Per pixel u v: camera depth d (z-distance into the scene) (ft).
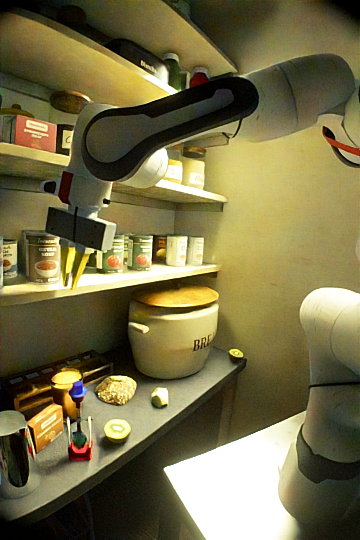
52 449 1.755
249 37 3.040
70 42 1.597
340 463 1.165
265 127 1.236
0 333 2.321
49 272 1.871
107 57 1.788
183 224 3.912
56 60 1.812
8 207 2.235
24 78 2.060
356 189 2.516
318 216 2.770
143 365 2.794
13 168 1.823
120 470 3.862
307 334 1.450
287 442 1.886
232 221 3.413
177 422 2.305
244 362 3.345
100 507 3.123
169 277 2.705
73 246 1.730
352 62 2.377
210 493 1.452
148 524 2.945
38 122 1.666
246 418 3.465
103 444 1.865
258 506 1.361
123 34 2.566
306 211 2.844
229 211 3.430
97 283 2.037
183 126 1.120
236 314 3.468
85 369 2.816
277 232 3.063
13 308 2.391
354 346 1.069
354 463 1.155
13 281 1.881
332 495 1.185
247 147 3.211
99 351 3.259
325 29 2.478
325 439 1.214
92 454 1.760
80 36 1.594
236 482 1.535
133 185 1.475
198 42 2.650
